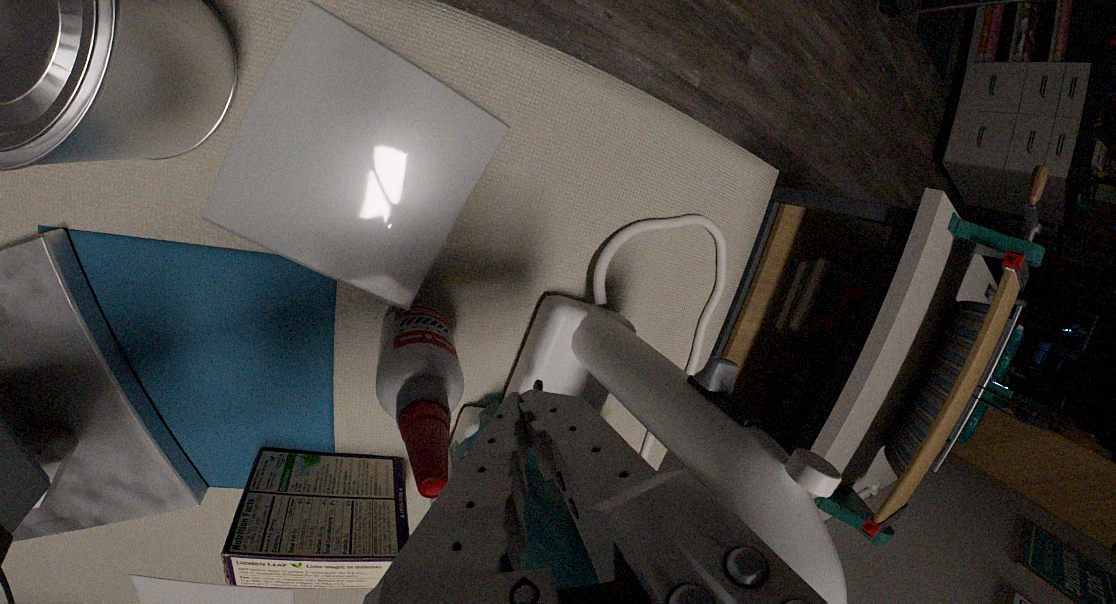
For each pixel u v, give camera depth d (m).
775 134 1.410
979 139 1.773
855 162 1.704
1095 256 2.689
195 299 0.141
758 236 0.894
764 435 0.113
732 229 0.263
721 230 0.259
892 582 0.632
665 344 0.274
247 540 0.125
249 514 0.137
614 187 0.214
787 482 0.098
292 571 0.132
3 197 0.085
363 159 0.128
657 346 0.271
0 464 0.071
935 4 1.613
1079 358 6.276
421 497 0.233
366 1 0.133
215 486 0.169
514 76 0.171
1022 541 0.822
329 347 0.177
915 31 1.613
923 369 0.755
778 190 0.840
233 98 0.123
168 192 0.123
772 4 1.193
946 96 1.968
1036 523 0.970
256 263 0.149
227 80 0.115
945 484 1.164
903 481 0.562
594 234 0.219
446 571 0.055
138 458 0.133
